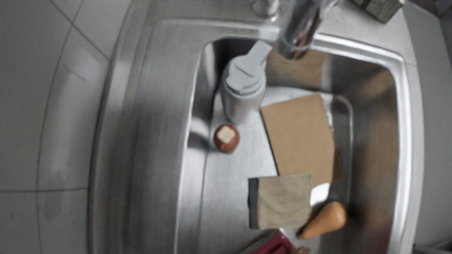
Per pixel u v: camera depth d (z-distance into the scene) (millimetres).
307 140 542
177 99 378
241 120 514
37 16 156
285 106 556
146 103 377
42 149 201
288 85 565
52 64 203
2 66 123
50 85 206
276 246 469
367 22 413
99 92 321
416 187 350
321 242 508
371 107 478
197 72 395
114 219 344
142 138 367
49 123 212
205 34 400
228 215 523
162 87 382
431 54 1396
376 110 456
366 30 408
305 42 145
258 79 352
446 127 1283
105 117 323
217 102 571
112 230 341
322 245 507
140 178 355
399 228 335
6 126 140
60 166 236
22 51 149
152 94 380
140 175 356
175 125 371
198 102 426
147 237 338
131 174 356
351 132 556
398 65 393
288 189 512
